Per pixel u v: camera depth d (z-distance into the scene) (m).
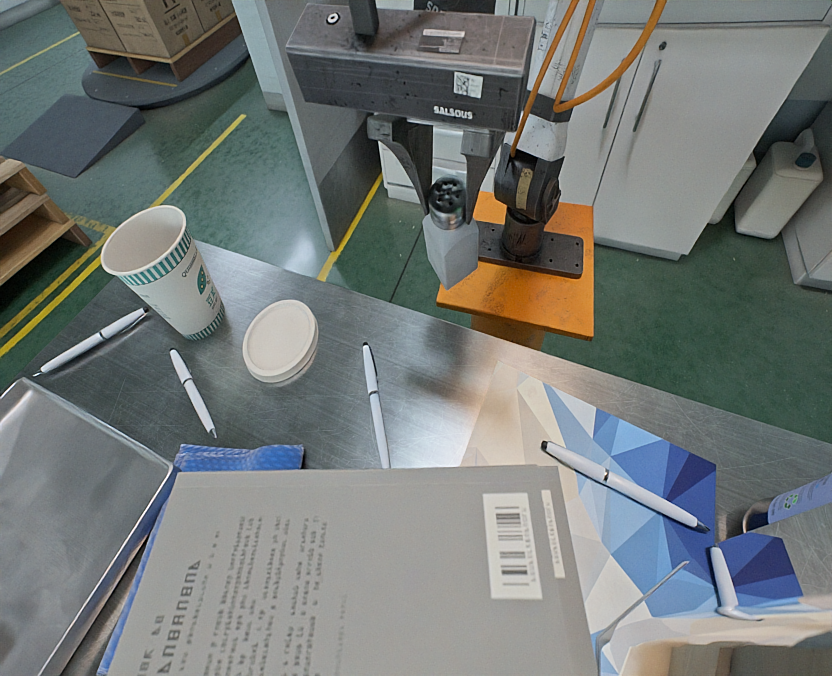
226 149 2.318
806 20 0.925
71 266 1.869
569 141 1.294
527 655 0.122
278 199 1.976
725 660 0.134
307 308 0.439
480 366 0.385
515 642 0.124
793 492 0.251
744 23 0.962
